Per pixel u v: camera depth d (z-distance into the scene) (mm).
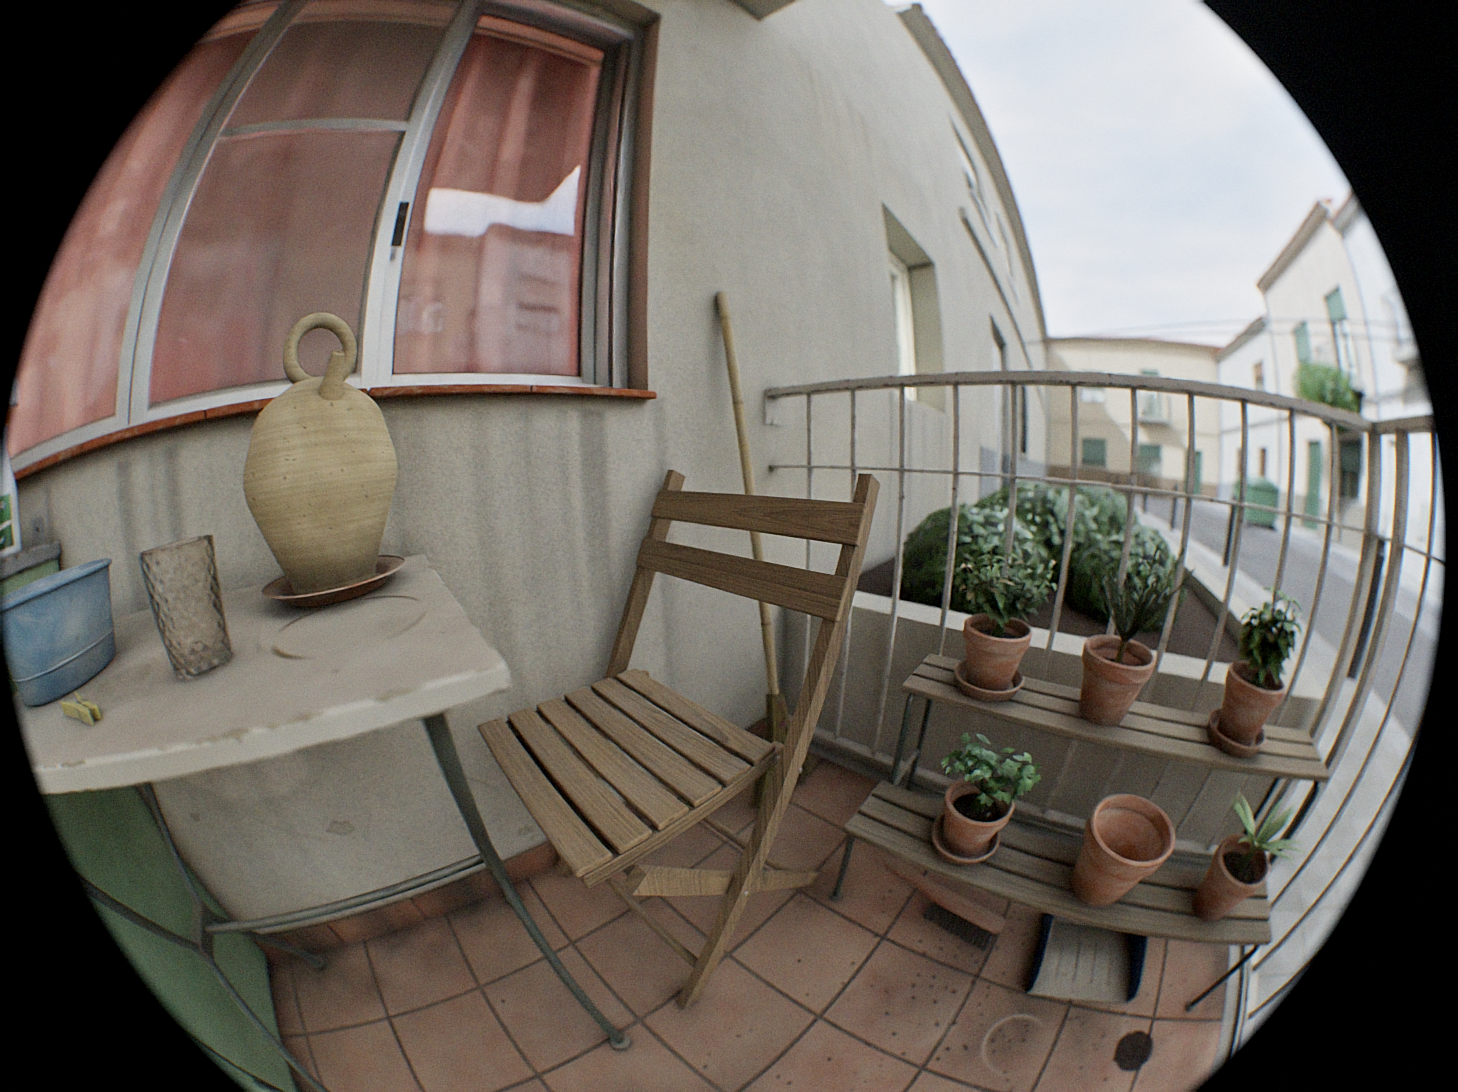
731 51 724
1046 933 395
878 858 723
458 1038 266
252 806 296
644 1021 384
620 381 807
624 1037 343
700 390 866
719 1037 359
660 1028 373
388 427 464
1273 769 180
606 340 815
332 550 281
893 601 879
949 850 506
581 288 803
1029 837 488
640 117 664
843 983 444
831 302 1192
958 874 462
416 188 491
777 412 1050
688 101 684
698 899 656
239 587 321
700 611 951
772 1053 324
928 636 893
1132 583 802
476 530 583
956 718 856
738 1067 301
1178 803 437
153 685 94
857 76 1263
